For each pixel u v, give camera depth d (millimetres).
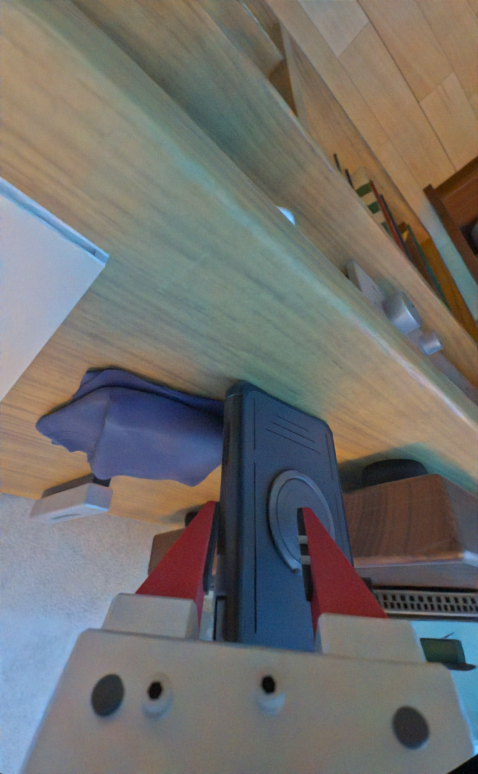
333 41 581
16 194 95
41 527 395
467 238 777
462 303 642
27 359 151
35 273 111
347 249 347
